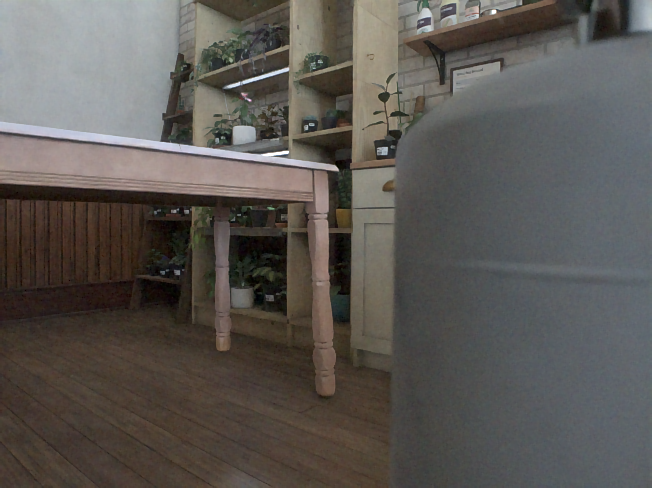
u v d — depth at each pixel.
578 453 0.111
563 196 0.113
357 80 1.865
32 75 2.576
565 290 0.113
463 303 0.137
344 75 2.007
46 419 1.262
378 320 1.740
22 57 2.530
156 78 3.200
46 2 2.615
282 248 2.654
